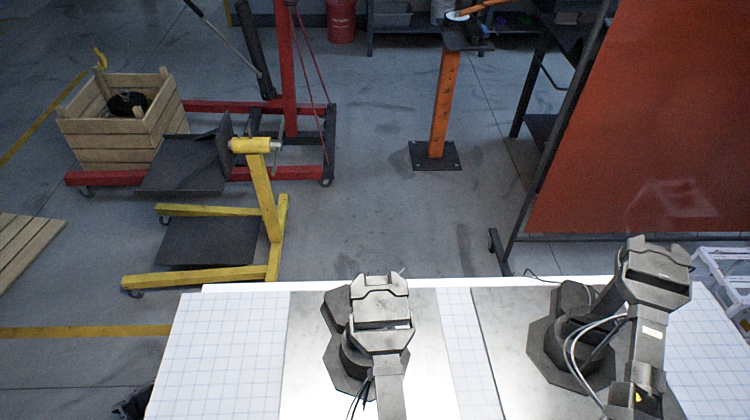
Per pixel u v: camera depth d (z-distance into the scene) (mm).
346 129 3341
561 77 3952
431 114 3502
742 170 1867
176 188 1812
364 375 1005
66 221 2621
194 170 1934
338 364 1056
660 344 676
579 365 1013
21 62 4029
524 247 2512
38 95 3630
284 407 992
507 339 1118
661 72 1538
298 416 978
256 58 2544
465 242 2534
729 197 1977
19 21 4672
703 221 2084
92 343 2064
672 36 1448
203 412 997
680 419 986
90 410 1849
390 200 2781
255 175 1978
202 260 2216
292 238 2542
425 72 4002
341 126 3369
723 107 1639
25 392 1902
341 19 4237
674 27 1427
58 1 5092
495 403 1018
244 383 1045
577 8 3917
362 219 2658
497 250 2324
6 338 2080
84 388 1915
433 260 2437
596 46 2199
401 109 3551
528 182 2919
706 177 1883
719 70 1540
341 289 1156
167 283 2152
